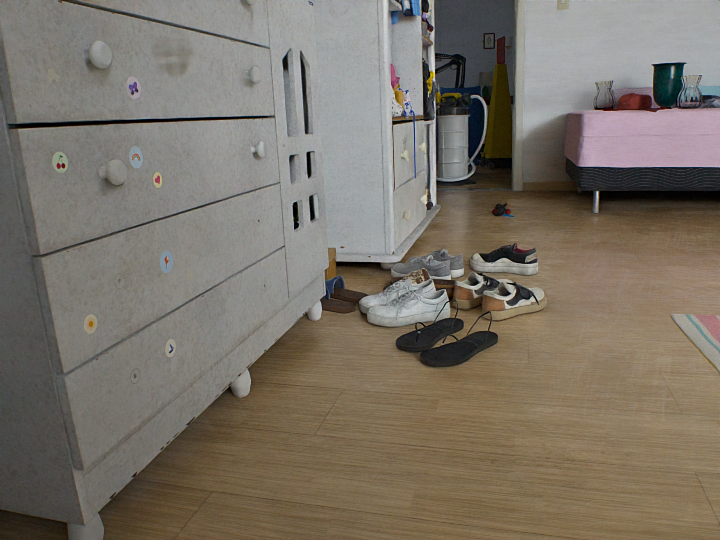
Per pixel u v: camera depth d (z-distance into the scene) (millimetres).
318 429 1096
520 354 1395
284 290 1348
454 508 858
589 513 832
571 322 1589
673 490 871
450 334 1428
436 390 1232
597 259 2237
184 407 976
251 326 1182
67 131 677
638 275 2003
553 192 4086
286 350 1479
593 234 2682
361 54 1963
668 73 3203
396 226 2169
